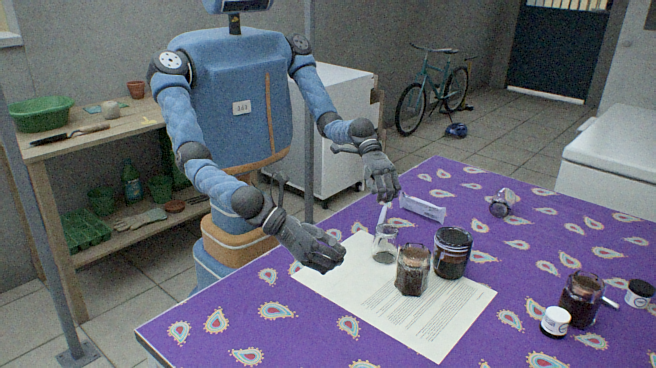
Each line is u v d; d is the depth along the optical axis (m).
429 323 1.018
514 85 5.846
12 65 1.976
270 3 1.406
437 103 4.674
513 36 5.632
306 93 1.586
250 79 1.462
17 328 2.044
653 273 1.191
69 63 2.149
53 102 2.045
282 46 1.563
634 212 1.753
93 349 1.943
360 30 3.690
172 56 1.313
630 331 1.002
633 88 3.227
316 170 2.930
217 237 1.719
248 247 1.717
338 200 3.174
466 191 1.593
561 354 0.942
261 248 1.767
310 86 1.577
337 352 0.940
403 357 0.931
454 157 3.883
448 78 4.611
